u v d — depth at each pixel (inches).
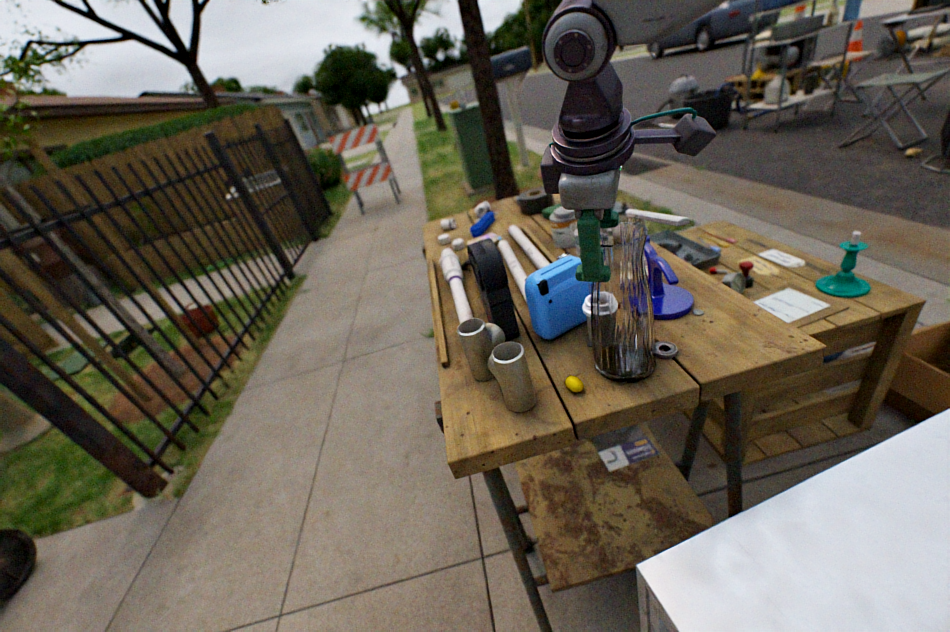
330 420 68.80
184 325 106.52
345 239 167.21
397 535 47.35
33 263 56.09
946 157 84.62
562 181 12.96
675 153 149.52
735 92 163.47
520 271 31.56
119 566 54.23
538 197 43.84
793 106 161.54
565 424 18.80
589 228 13.90
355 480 56.11
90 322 61.72
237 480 62.32
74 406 55.53
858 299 36.27
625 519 32.12
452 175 224.26
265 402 78.85
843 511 18.41
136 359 115.88
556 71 10.68
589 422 18.85
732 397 25.25
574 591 37.74
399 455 57.90
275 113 186.11
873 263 66.91
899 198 82.16
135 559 54.52
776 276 42.25
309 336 98.58
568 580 29.51
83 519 63.06
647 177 134.73
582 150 12.06
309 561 47.49
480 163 170.70
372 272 125.20
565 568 30.25
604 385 20.24
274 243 133.43
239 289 146.83
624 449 37.44
